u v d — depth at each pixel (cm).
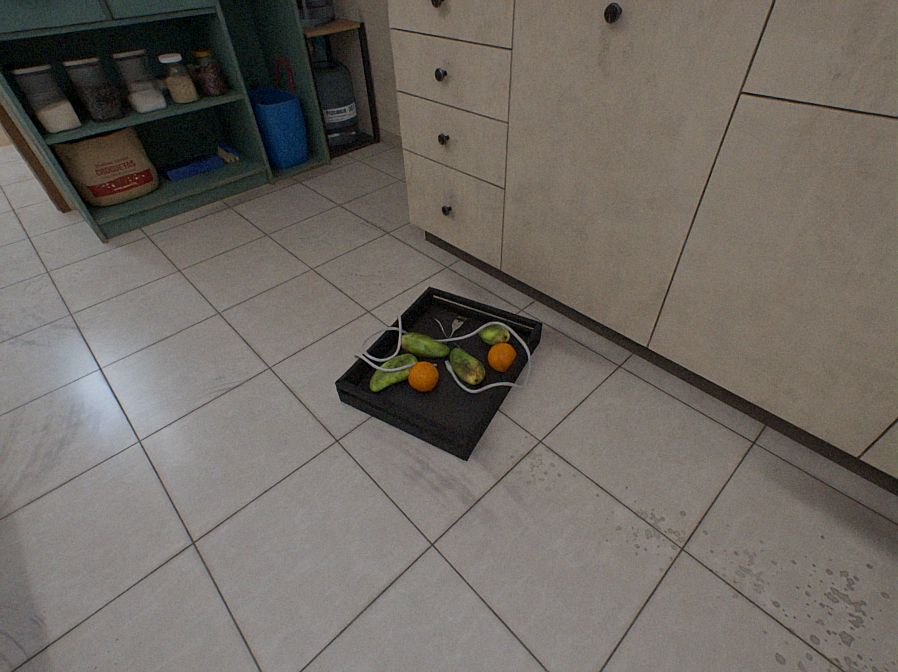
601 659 78.8
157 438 115.7
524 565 90.2
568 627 82.3
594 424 113.9
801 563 89.0
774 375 97.2
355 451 110.7
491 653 79.9
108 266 174.7
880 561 88.9
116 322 150.0
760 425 112.1
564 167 109.8
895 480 96.8
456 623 83.4
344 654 80.6
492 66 110.9
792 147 76.2
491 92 114.8
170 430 117.3
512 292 154.3
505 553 92.0
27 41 176.0
